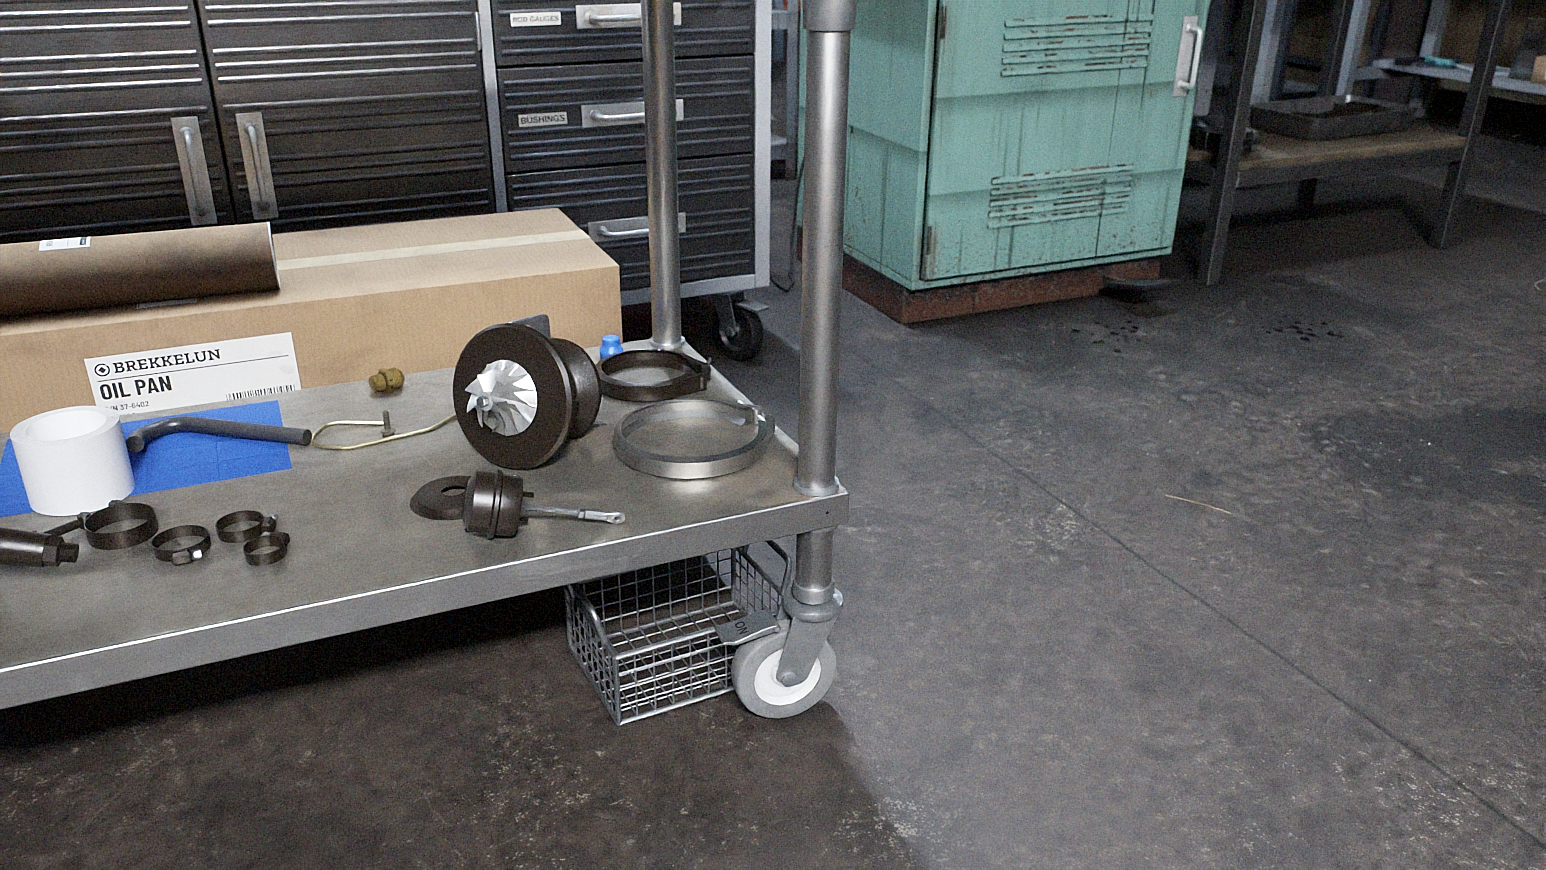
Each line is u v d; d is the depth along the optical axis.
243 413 1.485
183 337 1.524
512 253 1.767
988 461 2.065
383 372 1.535
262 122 1.919
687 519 1.255
